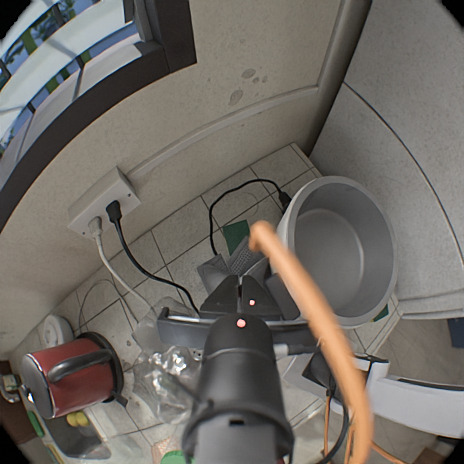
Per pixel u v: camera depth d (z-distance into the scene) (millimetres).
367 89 251
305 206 355
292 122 422
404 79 165
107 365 289
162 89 188
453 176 158
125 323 358
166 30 124
